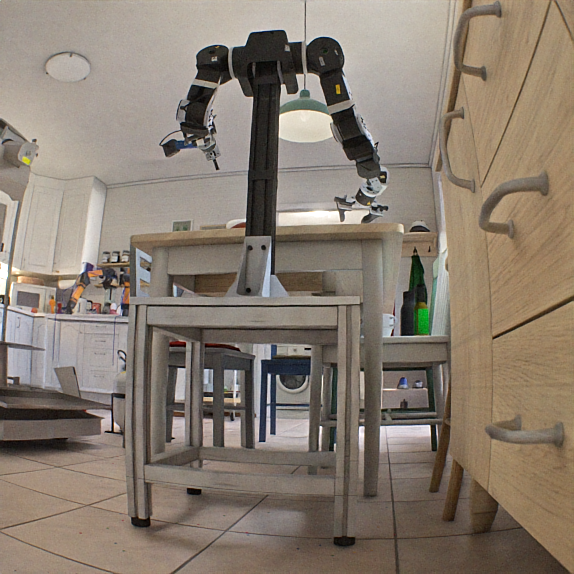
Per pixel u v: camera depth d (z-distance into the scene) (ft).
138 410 2.975
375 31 9.407
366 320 4.395
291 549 2.609
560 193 1.091
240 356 7.011
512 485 1.457
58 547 2.108
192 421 4.133
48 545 2.096
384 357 4.680
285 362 8.734
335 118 4.050
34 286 15.830
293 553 2.532
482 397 2.115
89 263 16.399
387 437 9.245
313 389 4.676
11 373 13.644
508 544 2.341
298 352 20.921
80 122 12.984
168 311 3.093
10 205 14.870
